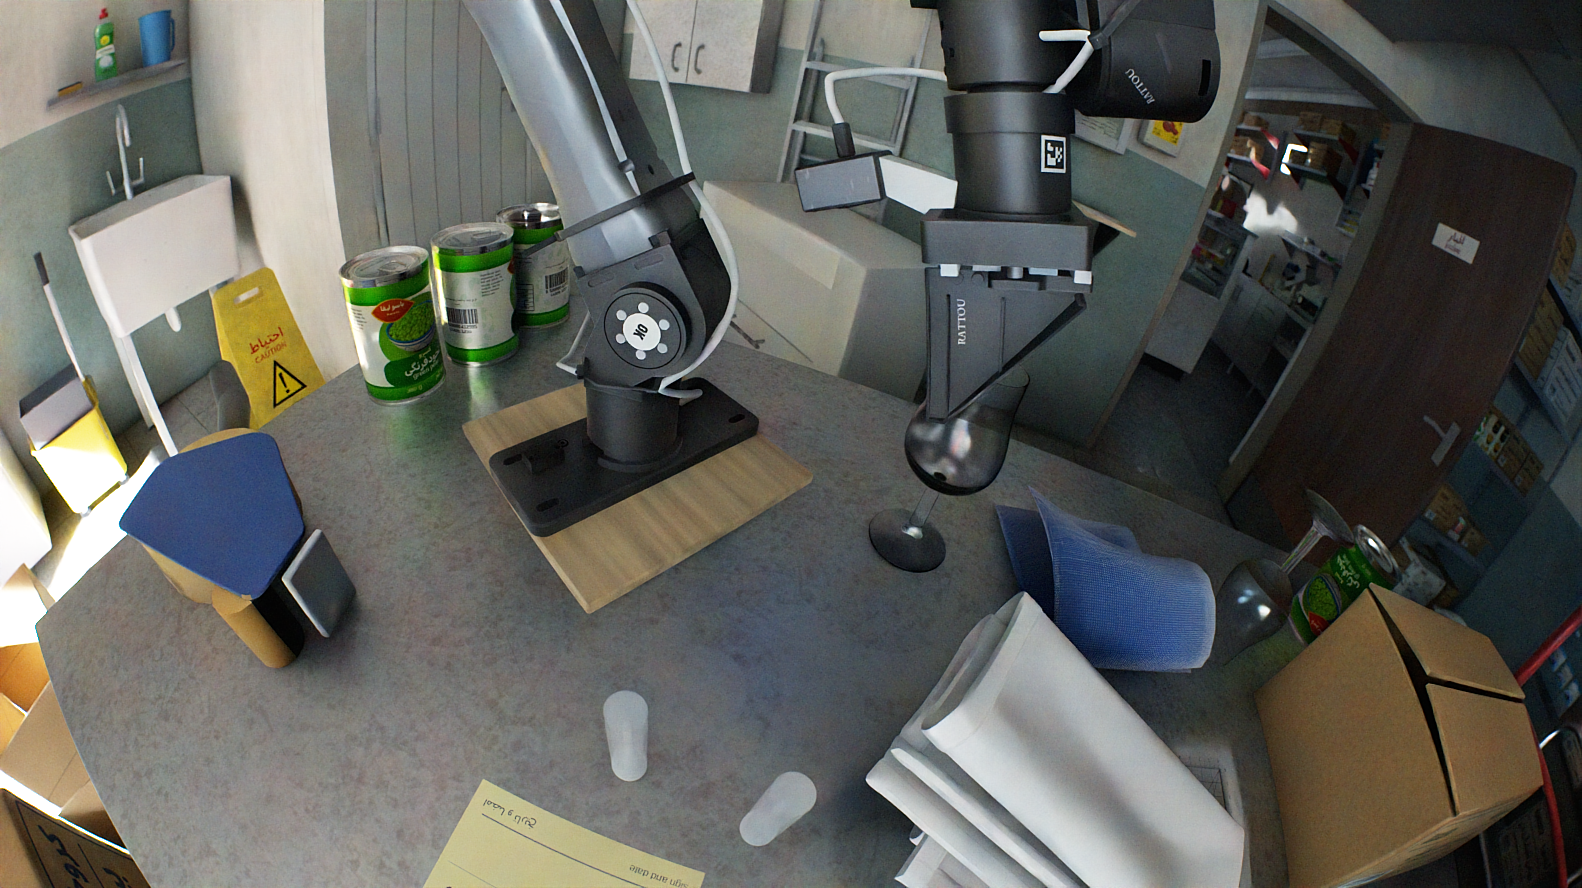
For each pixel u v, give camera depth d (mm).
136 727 133
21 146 465
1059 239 172
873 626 287
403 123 1146
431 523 294
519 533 302
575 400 399
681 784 204
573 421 379
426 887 142
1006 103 170
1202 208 1385
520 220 440
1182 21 125
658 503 328
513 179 1675
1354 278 1171
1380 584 213
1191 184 1363
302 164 1032
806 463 394
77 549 813
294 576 192
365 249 1210
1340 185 2331
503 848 165
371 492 302
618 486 320
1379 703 130
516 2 185
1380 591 162
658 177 255
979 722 163
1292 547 1340
